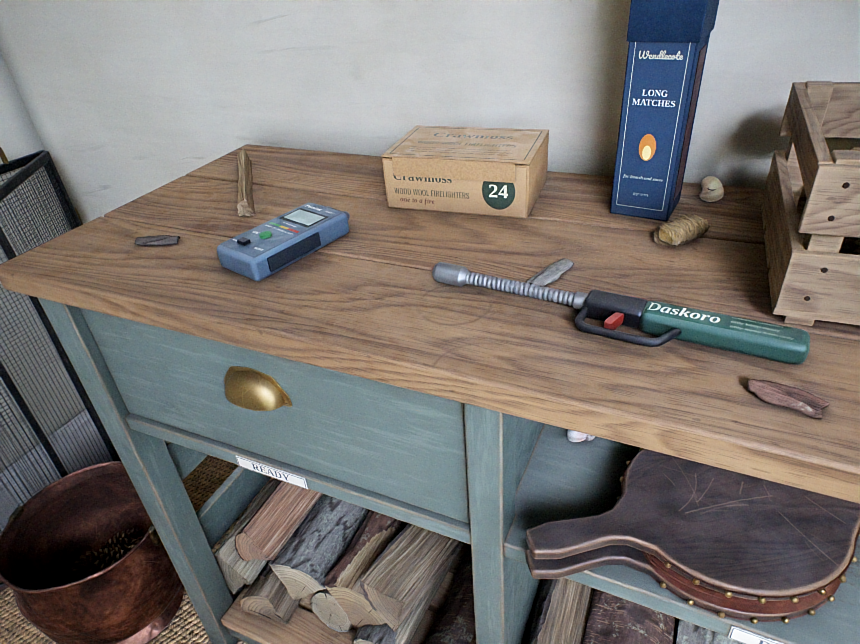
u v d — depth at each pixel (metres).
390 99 0.872
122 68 1.054
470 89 0.815
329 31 0.856
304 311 0.560
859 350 0.460
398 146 0.732
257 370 0.628
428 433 0.567
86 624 0.997
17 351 1.286
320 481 0.684
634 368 0.460
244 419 0.690
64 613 0.982
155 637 1.151
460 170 0.683
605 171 0.798
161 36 0.983
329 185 0.821
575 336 0.499
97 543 1.231
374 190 0.795
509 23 0.750
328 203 0.769
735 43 0.666
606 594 0.923
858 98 0.576
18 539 1.076
